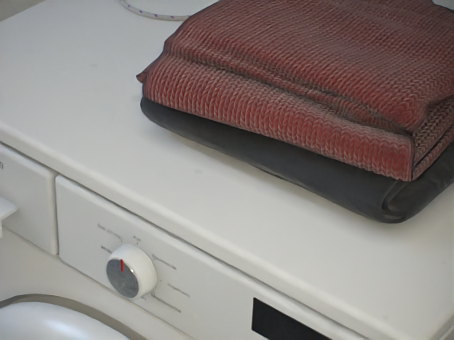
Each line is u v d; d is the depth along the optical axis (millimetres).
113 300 1120
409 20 1100
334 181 989
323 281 939
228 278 988
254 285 973
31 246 1171
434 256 967
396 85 994
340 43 1063
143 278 1037
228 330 1019
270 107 1001
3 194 1154
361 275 946
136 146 1084
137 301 1088
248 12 1088
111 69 1193
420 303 920
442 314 911
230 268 988
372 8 1130
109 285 1105
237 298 992
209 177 1048
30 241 1161
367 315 909
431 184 1010
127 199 1032
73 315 1149
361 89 995
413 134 1021
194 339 1067
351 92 998
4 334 1193
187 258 1011
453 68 1027
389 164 966
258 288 971
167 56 1066
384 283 938
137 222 1037
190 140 1094
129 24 1268
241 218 1002
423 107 989
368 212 977
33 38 1240
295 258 961
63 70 1189
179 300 1045
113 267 1051
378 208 972
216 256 989
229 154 1045
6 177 1137
